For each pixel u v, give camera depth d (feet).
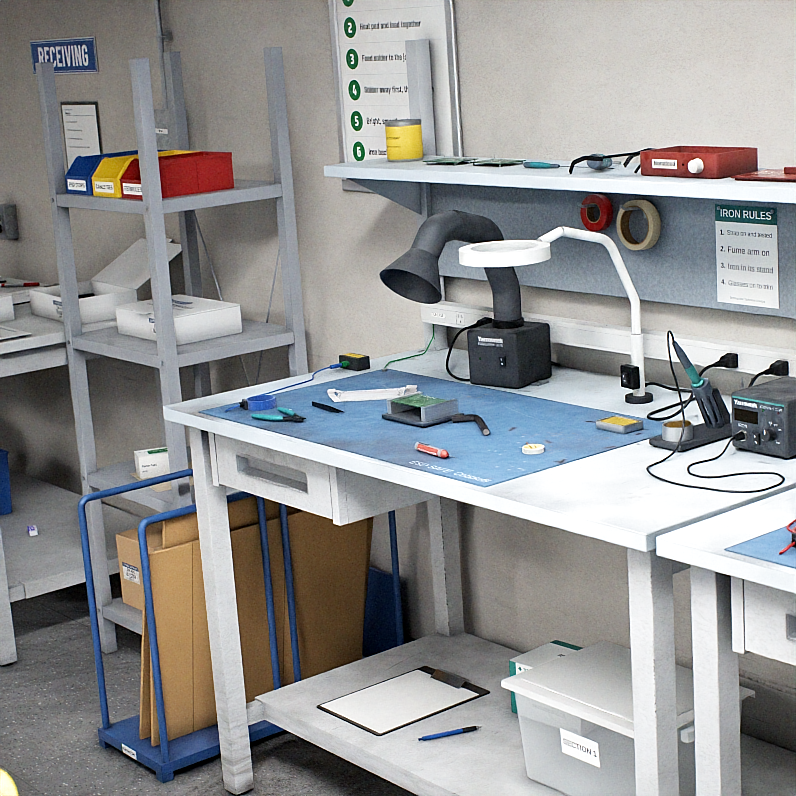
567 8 11.597
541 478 9.442
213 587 12.079
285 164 14.080
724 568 7.975
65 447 18.981
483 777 11.017
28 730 13.895
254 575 13.191
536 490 9.218
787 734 11.288
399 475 9.852
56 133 14.483
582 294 12.023
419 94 12.692
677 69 10.933
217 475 11.735
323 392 11.933
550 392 11.488
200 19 15.183
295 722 12.191
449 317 12.725
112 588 17.296
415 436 10.532
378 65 13.292
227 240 15.530
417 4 12.785
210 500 11.929
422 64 12.671
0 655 15.272
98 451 18.365
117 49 16.425
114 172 14.281
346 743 11.712
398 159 12.319
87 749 13.451
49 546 16.402
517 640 13.342
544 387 11.648
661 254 11.145
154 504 14.234
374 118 13.459
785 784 10.620
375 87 13.374
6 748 13.570
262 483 11.300
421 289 11.123
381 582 14.189
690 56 10.827
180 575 12.724
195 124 15.581
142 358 13.915
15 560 16.035
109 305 15.564
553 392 11.482
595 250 11.618
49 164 14.535
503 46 12.168
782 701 11.267
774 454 9.506
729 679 8.391
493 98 12.357
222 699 12.293
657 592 8.611
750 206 10.476
